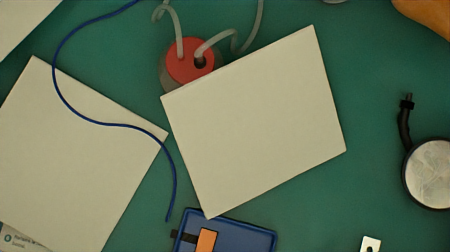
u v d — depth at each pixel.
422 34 1.245
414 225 1.212
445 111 1.232
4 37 1.170
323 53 1.241
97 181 1.209
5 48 1.170
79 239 1.200
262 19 1.246
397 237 1.210
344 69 1.238
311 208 1.214
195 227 1.207
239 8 1.248
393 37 1.244
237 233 1.207
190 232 1.207
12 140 1.209
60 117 1.216
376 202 1.216
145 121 1.222
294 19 1.247
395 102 1.233
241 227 1.207
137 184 1.214
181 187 1.217
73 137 1.214
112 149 1.215
